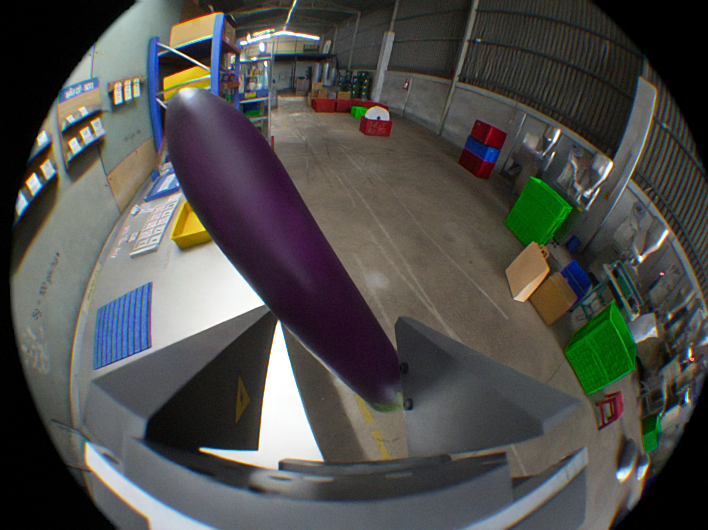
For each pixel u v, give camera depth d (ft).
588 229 7.881
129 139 1.342
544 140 8.097
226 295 1.353
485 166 11.191
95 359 0.622
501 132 9.462
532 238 7.166
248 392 0.203
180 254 1.489
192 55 1.825
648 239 3.347
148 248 1.381
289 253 0.264
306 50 31.229
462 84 13.185
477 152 10.988
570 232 7.240
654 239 2.910
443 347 0.231
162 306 1.158
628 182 4.492
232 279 1.446
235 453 0.740
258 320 0.253
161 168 2.146
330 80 30.237
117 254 1.295
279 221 0.256
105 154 0.901
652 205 3.182
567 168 6.800
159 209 1.799
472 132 10.319
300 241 0.272
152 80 1.185
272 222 0.251
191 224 1.726
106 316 0.883
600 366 3.138
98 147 0.713
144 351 0.905
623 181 4.623
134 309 1.041
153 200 1.944
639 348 3.906
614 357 2.702
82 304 0.726
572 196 6.632
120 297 1.043
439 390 0.212
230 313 1.276
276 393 1.030
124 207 1.600
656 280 3.410
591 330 3.693
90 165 0.671
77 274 0.691
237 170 0.224
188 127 0.176
